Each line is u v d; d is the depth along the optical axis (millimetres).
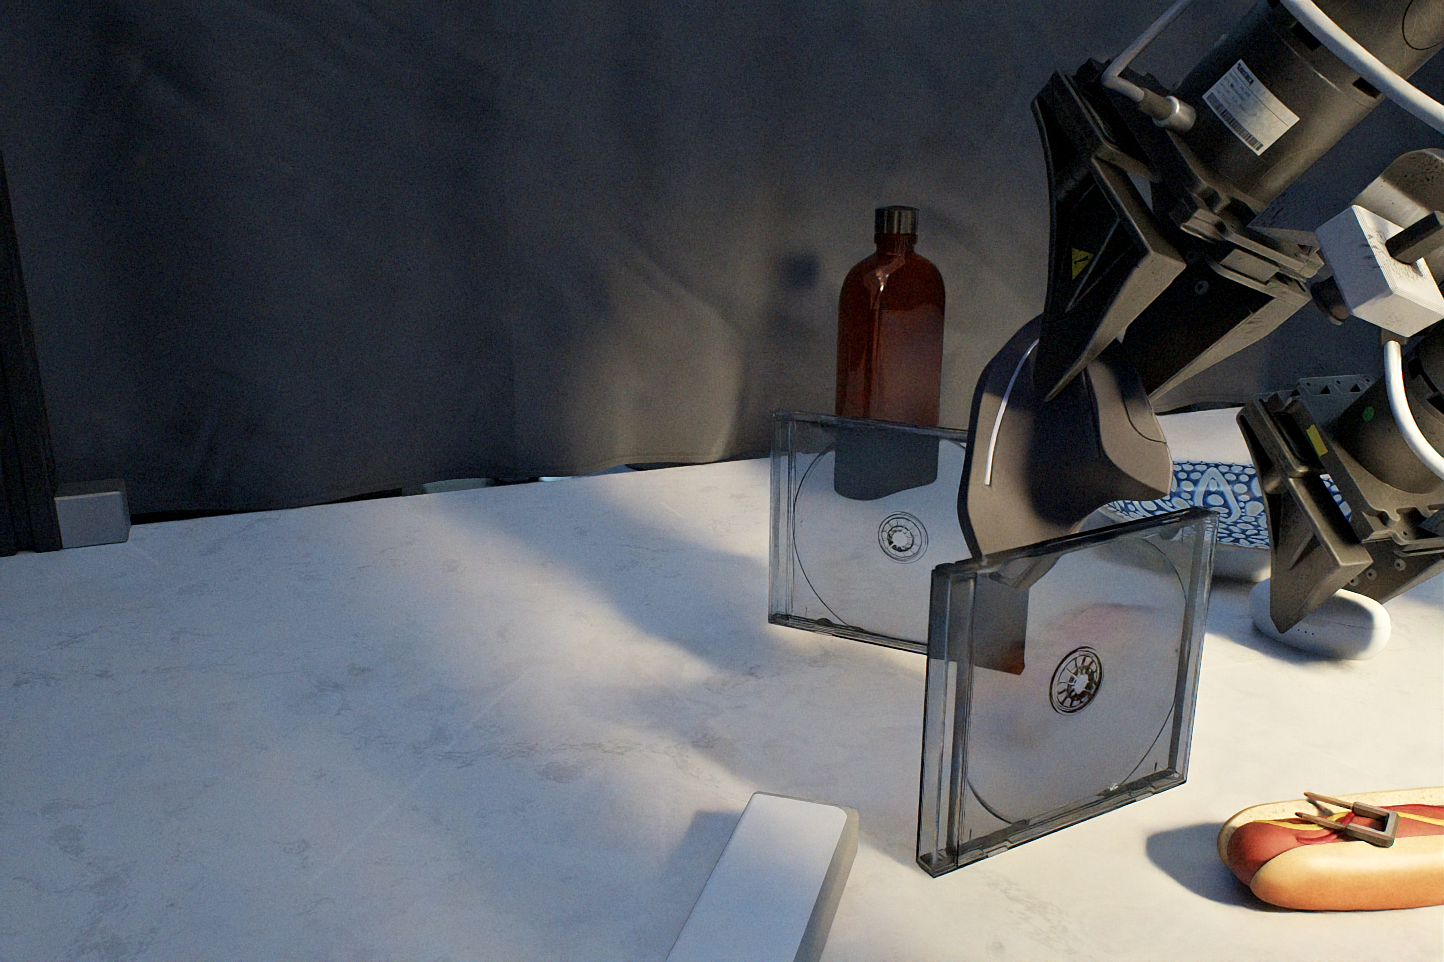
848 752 565
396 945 437
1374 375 1268
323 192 873
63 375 844
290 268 867
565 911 454
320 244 879
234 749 569
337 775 546
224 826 509
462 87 885
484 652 668
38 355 830
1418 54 424
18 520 814
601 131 934
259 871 479
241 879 474
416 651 669
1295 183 438
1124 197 459
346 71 863
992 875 476
